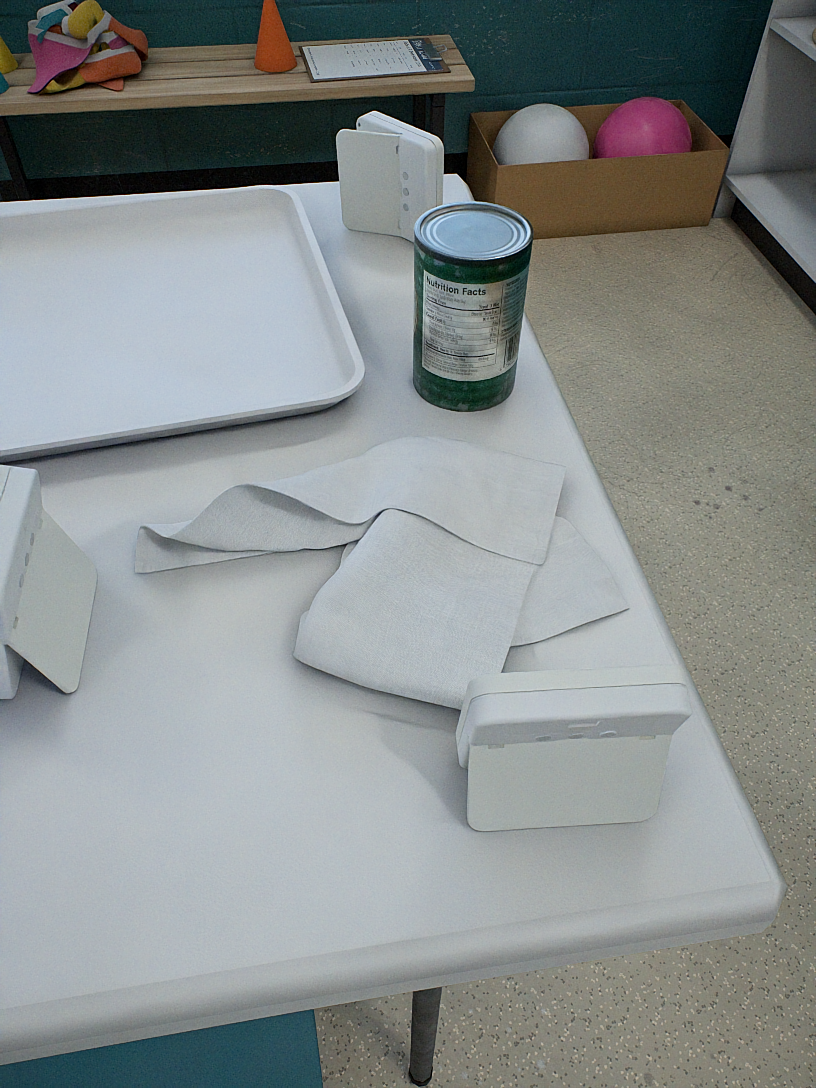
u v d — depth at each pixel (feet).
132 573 1.514
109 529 1.587
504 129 7.059
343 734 1.297
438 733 1.298
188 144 7.282
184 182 7.504
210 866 1.159
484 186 7.184
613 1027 3.185
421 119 7.144
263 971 1.077
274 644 1.410
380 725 1.307
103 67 5.969
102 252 2.258
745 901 1.147
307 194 2.513
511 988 3.272
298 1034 1.866
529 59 7.206
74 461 1.714
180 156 7.345
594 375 5.929
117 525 1.594
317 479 1.551
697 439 5.468
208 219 2.373
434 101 6.271
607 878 1.150
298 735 1.295
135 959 1.079
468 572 1.488
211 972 1.069
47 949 1.088
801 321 6.389
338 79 6.119
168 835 1.189
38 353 1.948
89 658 1.390
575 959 1.148
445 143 7.617
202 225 2.362
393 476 1.588
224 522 1.493
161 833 1.190
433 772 1.254
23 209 2.438
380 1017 3.203
